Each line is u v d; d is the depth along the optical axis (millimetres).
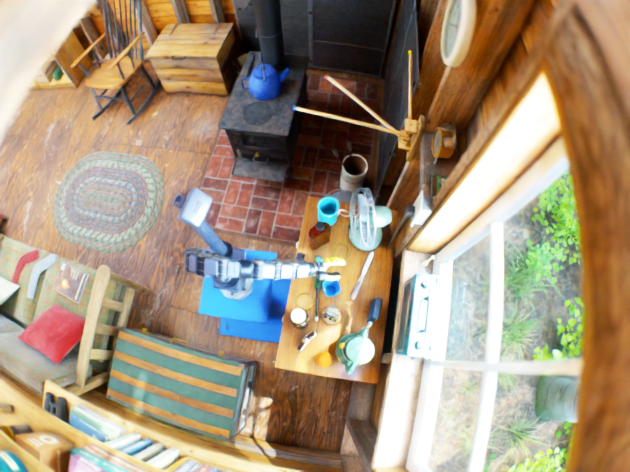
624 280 215
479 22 728
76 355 1733
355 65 2817
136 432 983
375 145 2654
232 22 2729
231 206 2447
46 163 2622
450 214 897
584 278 280
